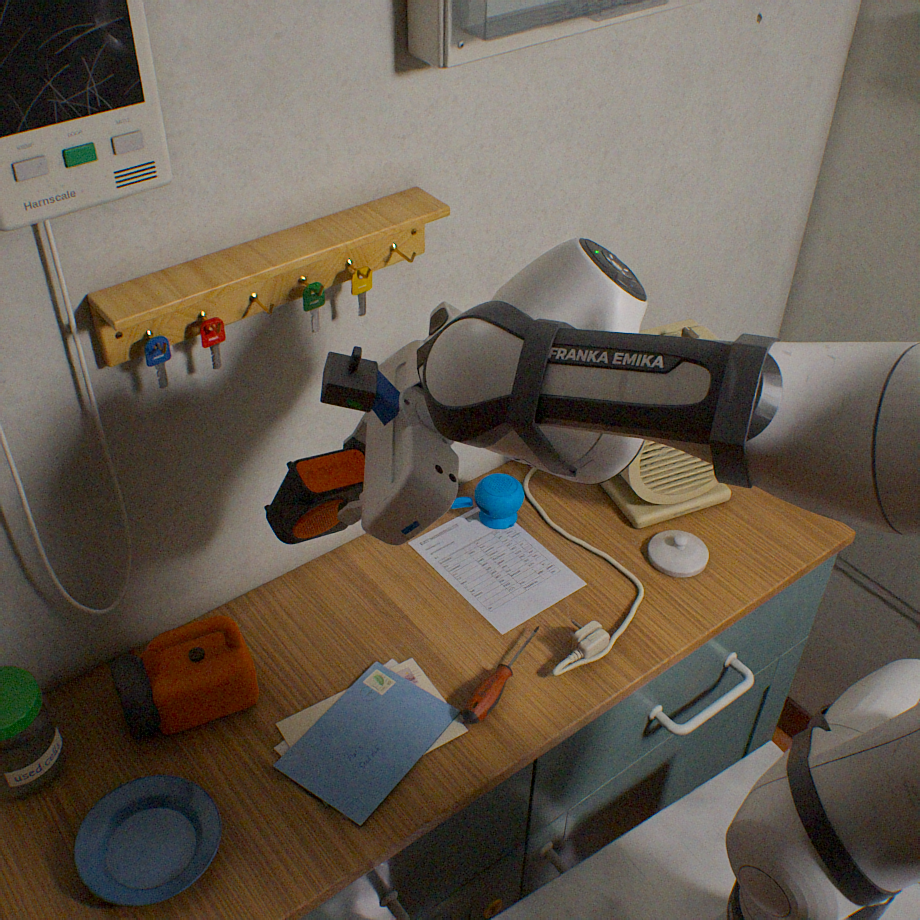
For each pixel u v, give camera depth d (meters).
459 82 1.009
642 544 1.277
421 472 0.839
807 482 0.593
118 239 0.877
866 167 1.420
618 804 1.335
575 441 0.737
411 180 1.037
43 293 0.862
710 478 1.299
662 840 1.132
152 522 1.067
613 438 0.754
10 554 0.980
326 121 0.941
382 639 1.160
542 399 0.660
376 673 1.119
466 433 0.704
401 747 1.050
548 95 1.089
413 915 1.110
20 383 0.892
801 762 0.757
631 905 1.077
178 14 0.807
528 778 1.103
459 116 1.031
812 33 1.305
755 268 1.515
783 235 1.514
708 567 1.249
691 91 1.223
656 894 1.086
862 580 1.721
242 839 0.977
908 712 0.717
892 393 0.560
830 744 0.767
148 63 0.789
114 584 1.080
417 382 0.914
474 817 1.072
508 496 1.261
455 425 0.706
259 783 1.022
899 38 1.311
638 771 1.298
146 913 0.922
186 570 1.133
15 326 0.862
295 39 0.879
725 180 1.357
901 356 0.577
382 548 1.266
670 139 1.246
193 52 0.831
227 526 1.135
